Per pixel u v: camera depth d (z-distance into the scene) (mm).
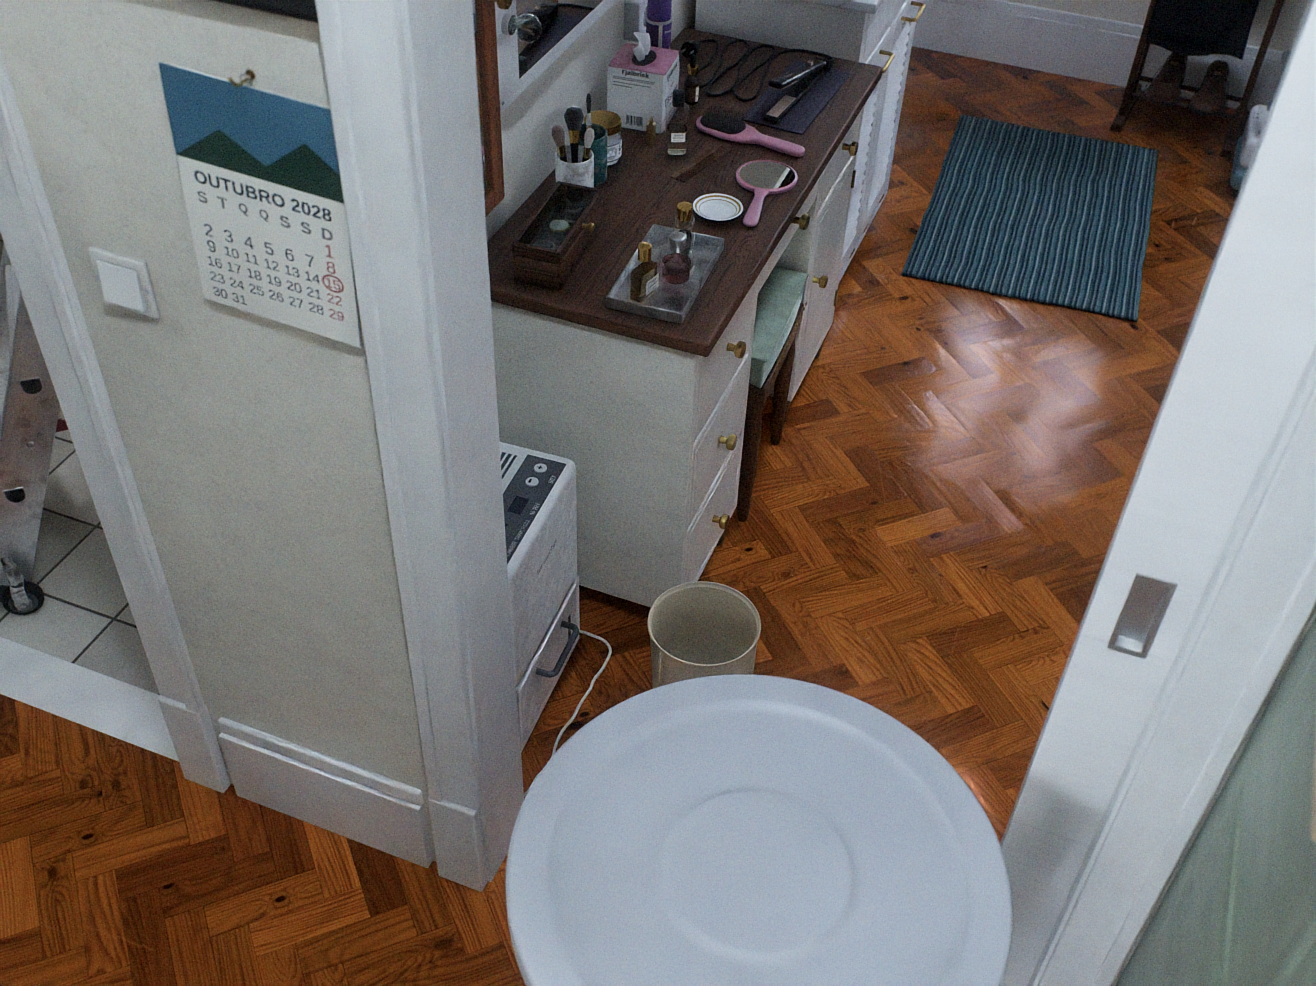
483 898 2273
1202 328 1215
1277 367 1212
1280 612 1309
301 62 1347
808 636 2722
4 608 2710
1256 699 1379
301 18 1293
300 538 1865
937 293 3631
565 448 2450
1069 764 1641
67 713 2524
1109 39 4487
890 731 1685
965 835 1578
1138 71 4375
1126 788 1569
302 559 1895
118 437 1861
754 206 2449
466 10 1370
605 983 1437
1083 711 1575
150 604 2097
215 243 1541
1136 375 3392
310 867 2305
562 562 2411
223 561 1974
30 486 2556
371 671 2013
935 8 4635
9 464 2508
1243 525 1281
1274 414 1243
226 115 1412
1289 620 1301
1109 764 1615
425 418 1589
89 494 2959
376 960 2185
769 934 1478
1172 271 3746
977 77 4587
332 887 2279
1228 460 1291
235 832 2351
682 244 2216
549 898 1503
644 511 2478
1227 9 4022
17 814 2363
